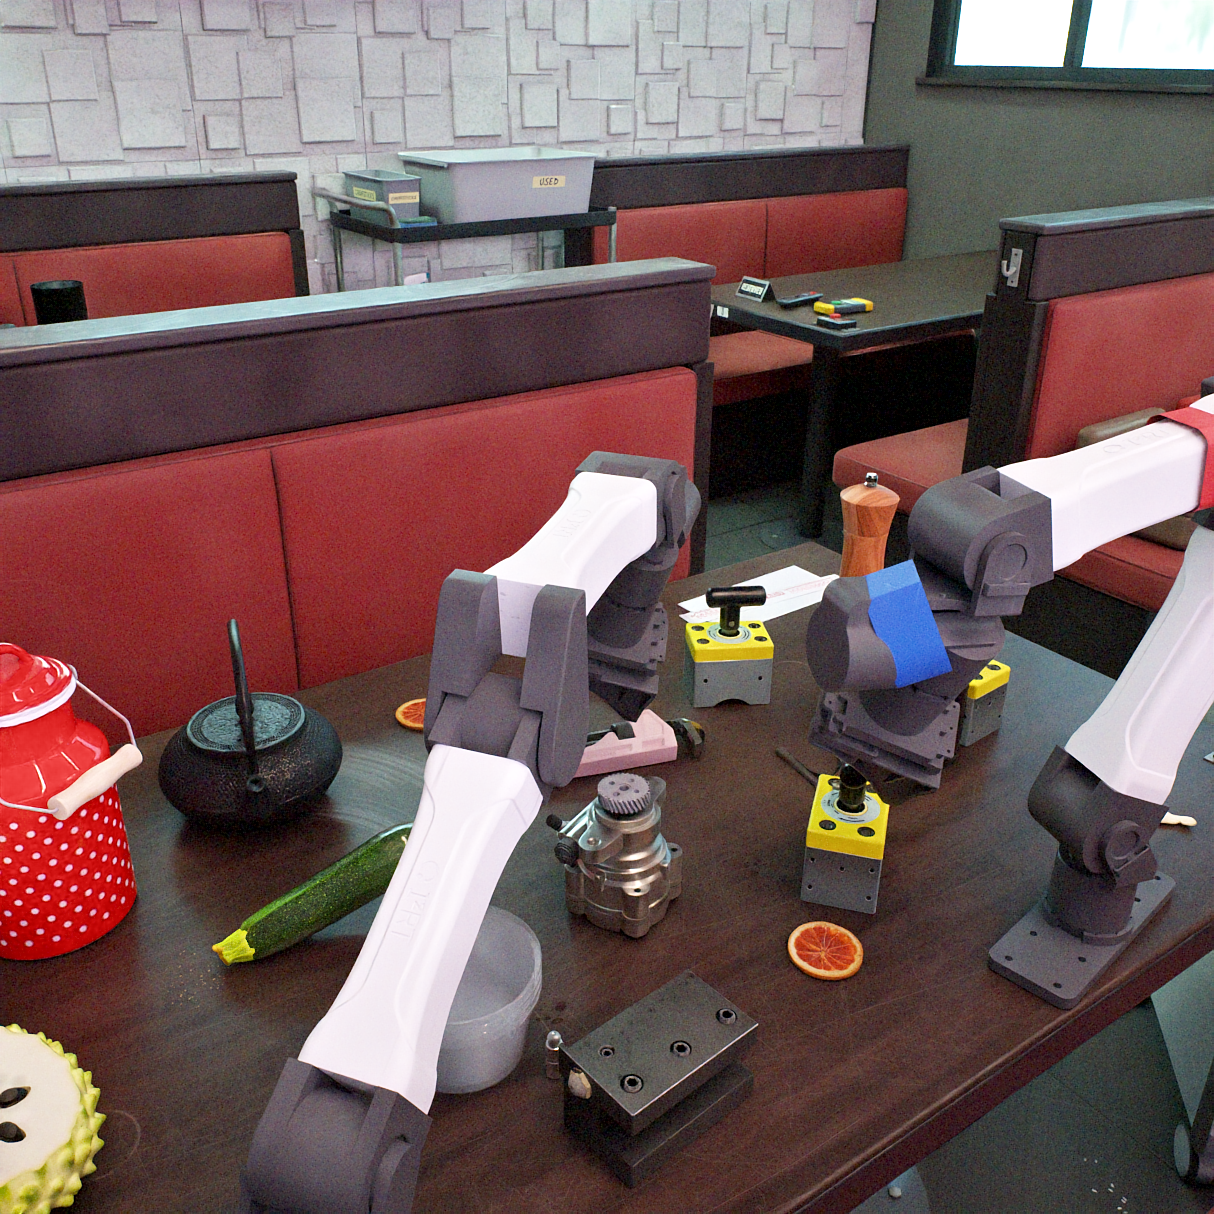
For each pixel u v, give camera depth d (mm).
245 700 968
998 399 2538
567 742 727
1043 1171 1588
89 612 1451
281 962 902
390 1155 592
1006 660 1359
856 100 4523
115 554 1444
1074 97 3833
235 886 983
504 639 758
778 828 1062
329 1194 576
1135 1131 1648
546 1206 713
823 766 1154
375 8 3351
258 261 3235
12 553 1374
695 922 946
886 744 821
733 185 4004
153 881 988
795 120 4373
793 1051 825
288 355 1521
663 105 4010
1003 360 2504
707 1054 740
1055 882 925
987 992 878
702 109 4119
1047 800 890
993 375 2535
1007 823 1071
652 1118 713
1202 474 755
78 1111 700
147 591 1484
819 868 953
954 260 3978
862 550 1314
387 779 1129
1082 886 898
